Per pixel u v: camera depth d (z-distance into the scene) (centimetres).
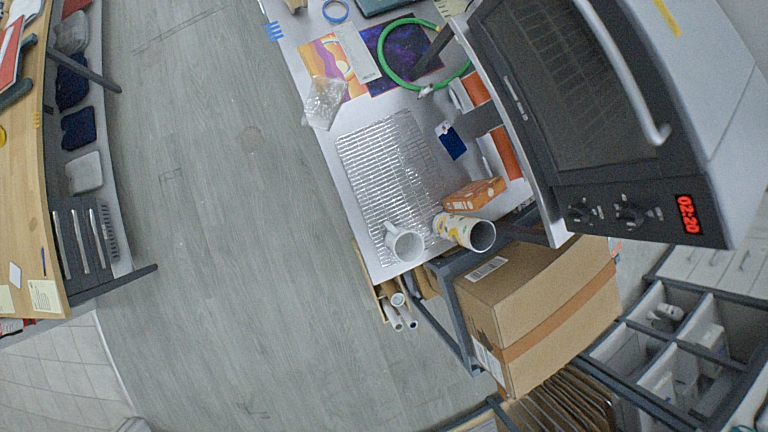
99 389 114.8
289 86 169.5
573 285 36.1
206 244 146.0
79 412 106.3
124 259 128.8
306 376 113.6
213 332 128.1
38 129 95.0
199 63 183.1
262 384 114.0
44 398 109.2
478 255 60.8
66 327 132.8
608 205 22.1
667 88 12.4
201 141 165.9
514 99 38.6
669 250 80.4
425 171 70.9
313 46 87.0
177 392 114.4
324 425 99.5
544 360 31.4
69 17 174.2
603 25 16.9
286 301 130.7
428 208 67.6
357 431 95.2
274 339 123.7
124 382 117.4
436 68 79.2
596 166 23.7
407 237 64.0
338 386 109.0
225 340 125.8
